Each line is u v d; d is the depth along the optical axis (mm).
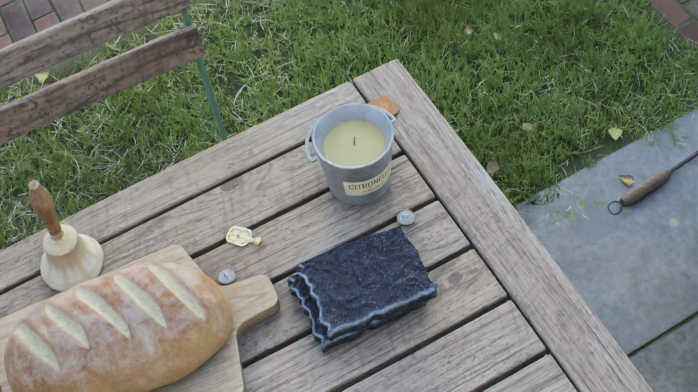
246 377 1272
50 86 1587
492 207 1375
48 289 1363
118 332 1188
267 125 1480
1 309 1351
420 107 1475
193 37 1636
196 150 2413
